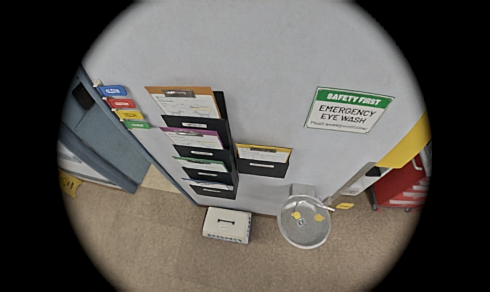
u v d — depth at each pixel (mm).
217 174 840
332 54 385
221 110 607
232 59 444
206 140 641
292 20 340
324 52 386
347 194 1918
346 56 381
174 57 459
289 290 1448
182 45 426
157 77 527
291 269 1554
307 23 339
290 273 1534
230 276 1547
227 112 617
